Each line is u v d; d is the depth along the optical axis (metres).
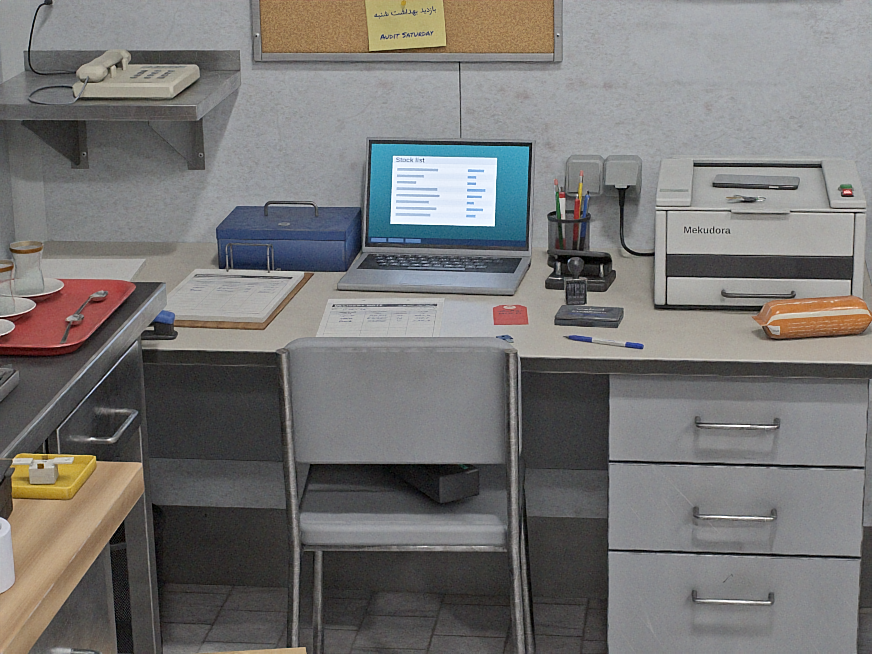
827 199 3.604
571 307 3.609
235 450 4.243
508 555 3.486
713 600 3.485
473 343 3.358
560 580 4.280
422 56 3.980
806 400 3.402
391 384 3.395
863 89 3.910
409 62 4.009
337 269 3.925
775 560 3.490
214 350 3.479
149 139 4.122
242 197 4.132
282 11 3.995
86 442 3.078
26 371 2.956
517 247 3.949
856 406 3.394
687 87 3.953
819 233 3.552
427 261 3.923
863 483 3.430
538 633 4.129
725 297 3.606
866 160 3.948
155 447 4.264
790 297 3.564
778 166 3.853
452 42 3.970
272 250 3.897
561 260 3.832
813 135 3.948
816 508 3.454
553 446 4.151
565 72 3.975
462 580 4.308
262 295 3.732
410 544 3.512
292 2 3.988
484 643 4.091
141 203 4.163
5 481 2.350
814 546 3.473
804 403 3.404
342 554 4.326
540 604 4.261
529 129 4.016
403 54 3.984
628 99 3.974
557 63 3.972
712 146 3.979
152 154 4.130
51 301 3.289
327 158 4.086
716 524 3.485
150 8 4.044
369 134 4.061
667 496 3.482
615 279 3.841
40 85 3.936
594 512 4.228
